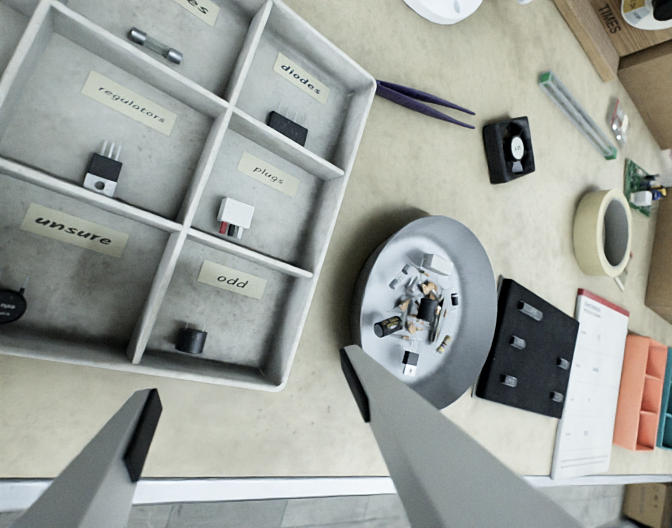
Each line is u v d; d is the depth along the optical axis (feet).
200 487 0.611
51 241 0.482
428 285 0.888
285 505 3.651
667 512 8.739
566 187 1.321
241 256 0.604
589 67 1.399
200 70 0.583
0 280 0.455
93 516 0.269
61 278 0.489
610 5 1.284
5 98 0.407
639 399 1.596
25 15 0.460
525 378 1.128
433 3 0.849
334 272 0.753
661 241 1.853
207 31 0.587
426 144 0.898
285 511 3.653
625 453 1.740
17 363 0.473
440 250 0.927
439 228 0.864
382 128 0.816
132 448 0.338
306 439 0.726
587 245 1.327
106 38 0.460
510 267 1.127
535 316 1.126
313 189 0.708
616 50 1.443
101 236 0.512
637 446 1.685
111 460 0.310
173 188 0.565
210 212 0.598
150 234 0.549
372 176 0.804
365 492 0.819
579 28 1.289
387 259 0.827
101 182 0.512
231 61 0.611
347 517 4.105
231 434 0.639
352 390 0.422
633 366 1.645
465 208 0.993
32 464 0.485
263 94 0.644
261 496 0.675
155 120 0.547
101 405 0.527
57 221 0.484
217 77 0.598
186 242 0.578
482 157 1.030
